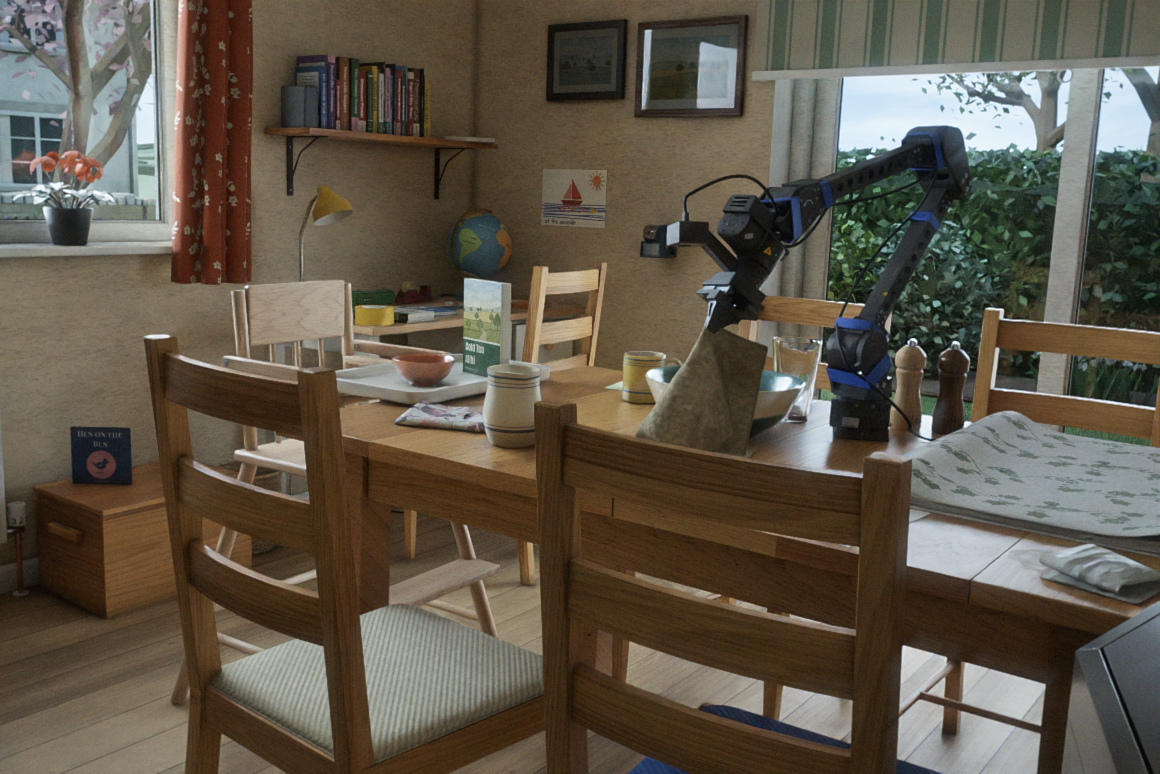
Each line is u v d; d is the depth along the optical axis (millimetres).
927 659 2836
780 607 1414
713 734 1054
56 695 2468
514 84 4217
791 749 1016
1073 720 971
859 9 3346
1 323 2974
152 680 2559
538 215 4220
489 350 2274
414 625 1772
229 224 3362
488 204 4363
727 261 1674
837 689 976
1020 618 1234
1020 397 2284
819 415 2085
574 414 1107
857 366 1827
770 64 3539
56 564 3026
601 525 1571
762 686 2644
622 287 4027
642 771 1352
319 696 1514
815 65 3449
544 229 4210
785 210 1685
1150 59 2892
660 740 1090
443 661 1642
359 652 1333
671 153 3840
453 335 3982
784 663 993
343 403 2193
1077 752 938
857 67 3365
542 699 1584
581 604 1125
